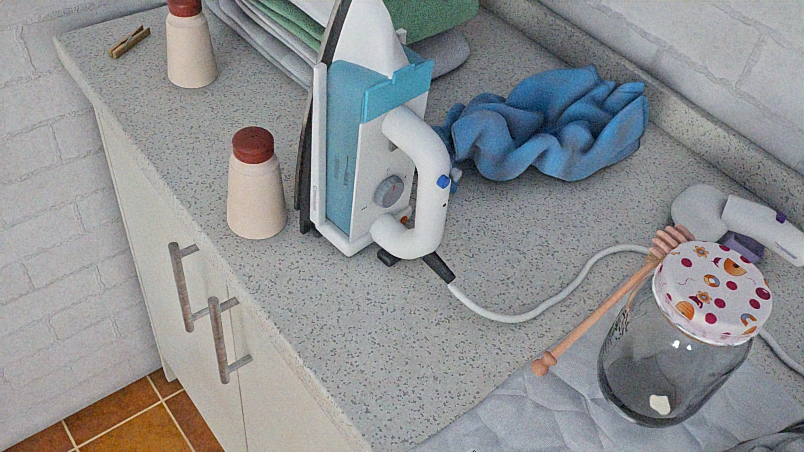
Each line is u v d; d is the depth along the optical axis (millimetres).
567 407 596
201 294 924
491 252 712
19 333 1220
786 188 792
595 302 682
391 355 612
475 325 646
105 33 898
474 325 646
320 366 596
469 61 952
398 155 634
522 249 720
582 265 714
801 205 785
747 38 774
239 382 971
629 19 888
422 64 572
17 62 905
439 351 621
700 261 514
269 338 642
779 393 631
